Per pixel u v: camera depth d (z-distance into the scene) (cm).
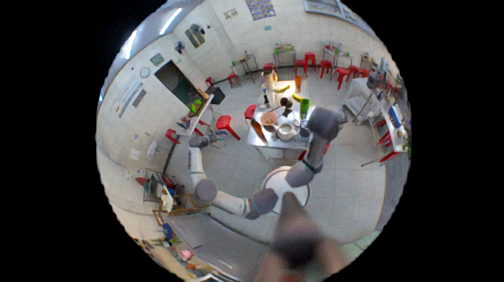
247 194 120.9
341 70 117.7
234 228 98.1
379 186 42.7
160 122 206.1
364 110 85.3
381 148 63.1
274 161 132.3
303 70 221.2
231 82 298.3
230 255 41.6
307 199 29.0
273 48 205.0
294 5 64.2
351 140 99.4
